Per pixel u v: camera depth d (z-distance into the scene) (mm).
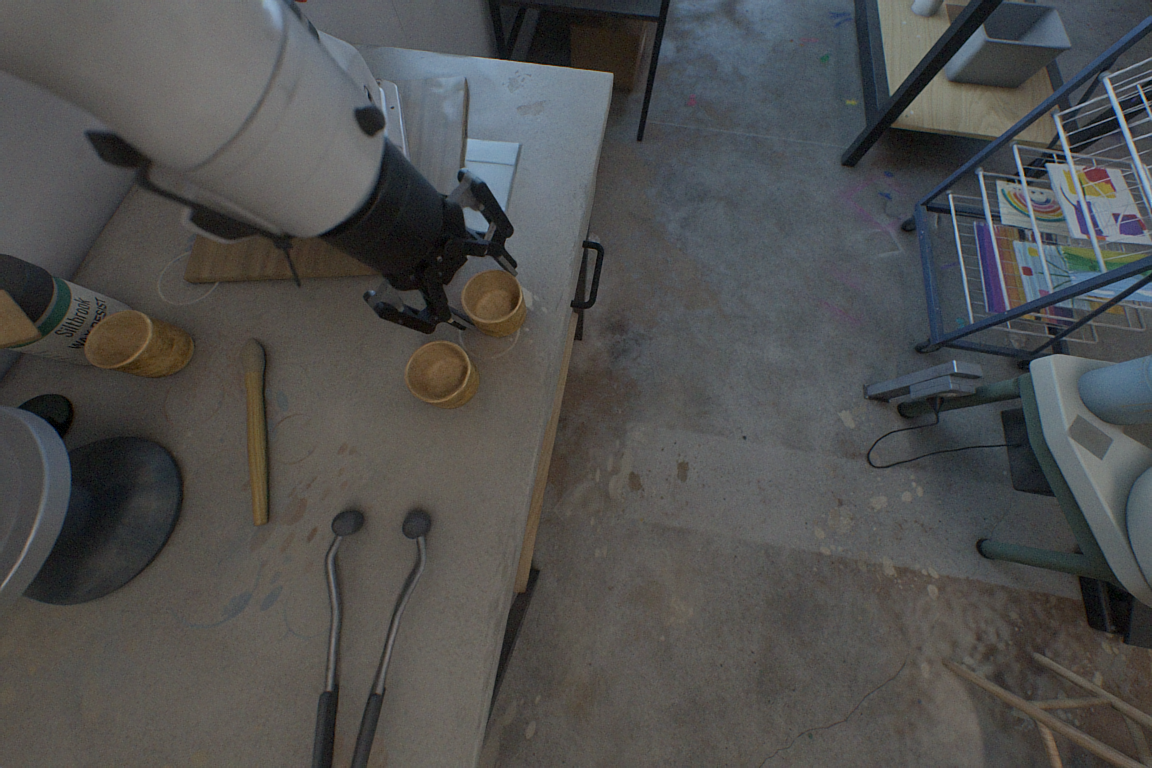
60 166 358
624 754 935
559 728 951
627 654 1000
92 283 370
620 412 1204
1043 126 1313
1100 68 854
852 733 945
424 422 326
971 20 1020
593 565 1067
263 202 145
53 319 295
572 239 384
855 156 1464
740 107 1616
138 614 281
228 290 367
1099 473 725
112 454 297
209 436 323
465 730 259
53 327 297
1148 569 658
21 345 291
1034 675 981
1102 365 794
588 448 1169
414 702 264
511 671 990
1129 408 706
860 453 1161
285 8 124
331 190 151
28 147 336
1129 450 739
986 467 1147
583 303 464
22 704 264
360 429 324
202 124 114
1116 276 761
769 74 1679
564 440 1177
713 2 1836
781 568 1063
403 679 268
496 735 947
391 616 281
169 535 296
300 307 361
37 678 269
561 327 354
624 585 1051
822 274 1358
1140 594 684
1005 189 1107
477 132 429
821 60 1706
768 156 1530
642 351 1268
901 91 1232
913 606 1032
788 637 1011
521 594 837
